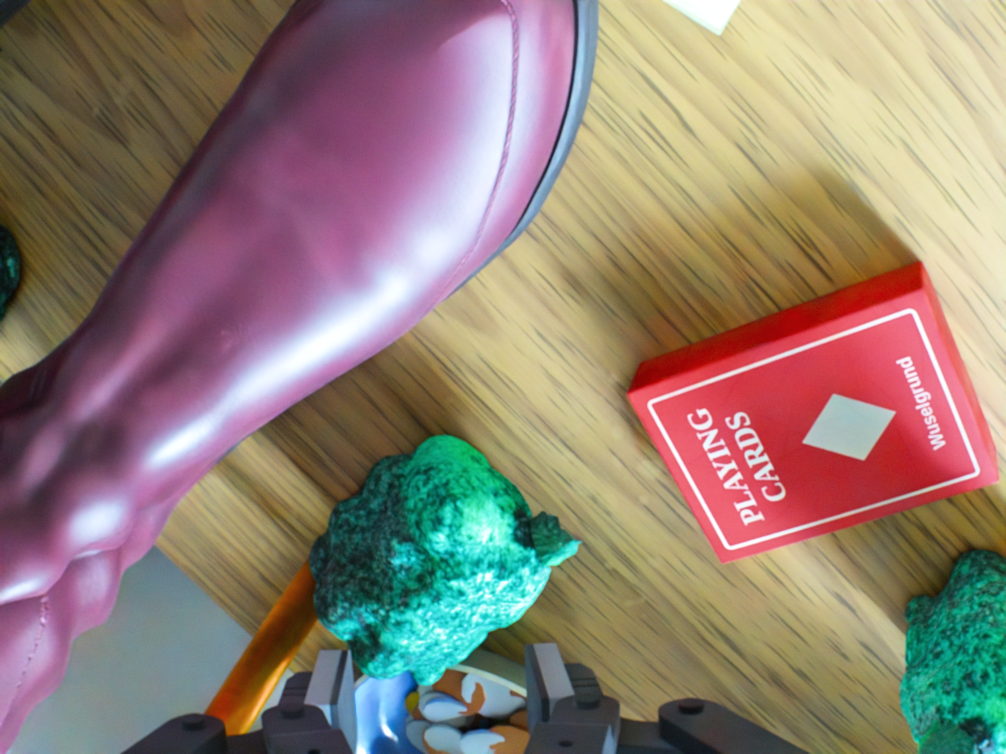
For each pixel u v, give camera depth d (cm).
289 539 40.7
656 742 19.1
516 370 34.7
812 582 36.7
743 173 30.0
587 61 27.2
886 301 29.1
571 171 31.0
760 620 38.0
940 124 28.2
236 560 42.0
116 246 35.4
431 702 40.8
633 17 28.4
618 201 31.2
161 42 31.1
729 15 27.8
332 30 25.4
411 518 32.5
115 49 31.4
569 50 26.6
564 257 32.4
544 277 32.9
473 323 34.2
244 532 41.1
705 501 33.5
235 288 26.6
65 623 24.5
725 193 30.4
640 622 39.1
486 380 35.1
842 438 31.4
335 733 16.5
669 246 31.6
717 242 31.2
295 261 26.9
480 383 35.3
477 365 34.9
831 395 30.8
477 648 41.5
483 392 35.4
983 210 29.2
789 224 30.5
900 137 28.6
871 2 26.9
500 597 33.5
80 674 39.3
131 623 42.8
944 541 34.9
